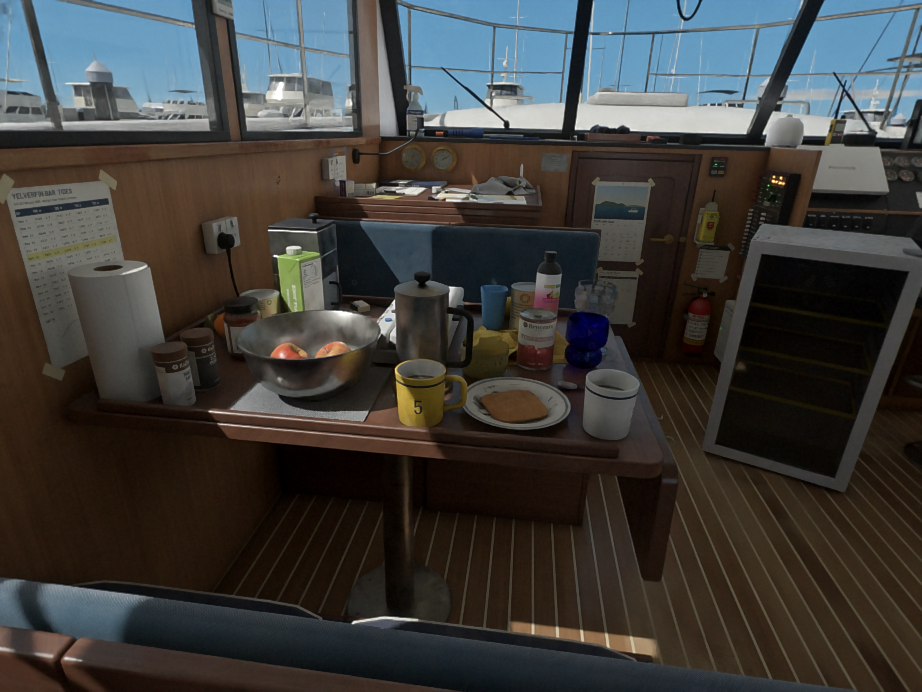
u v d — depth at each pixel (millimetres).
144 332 887
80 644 326
